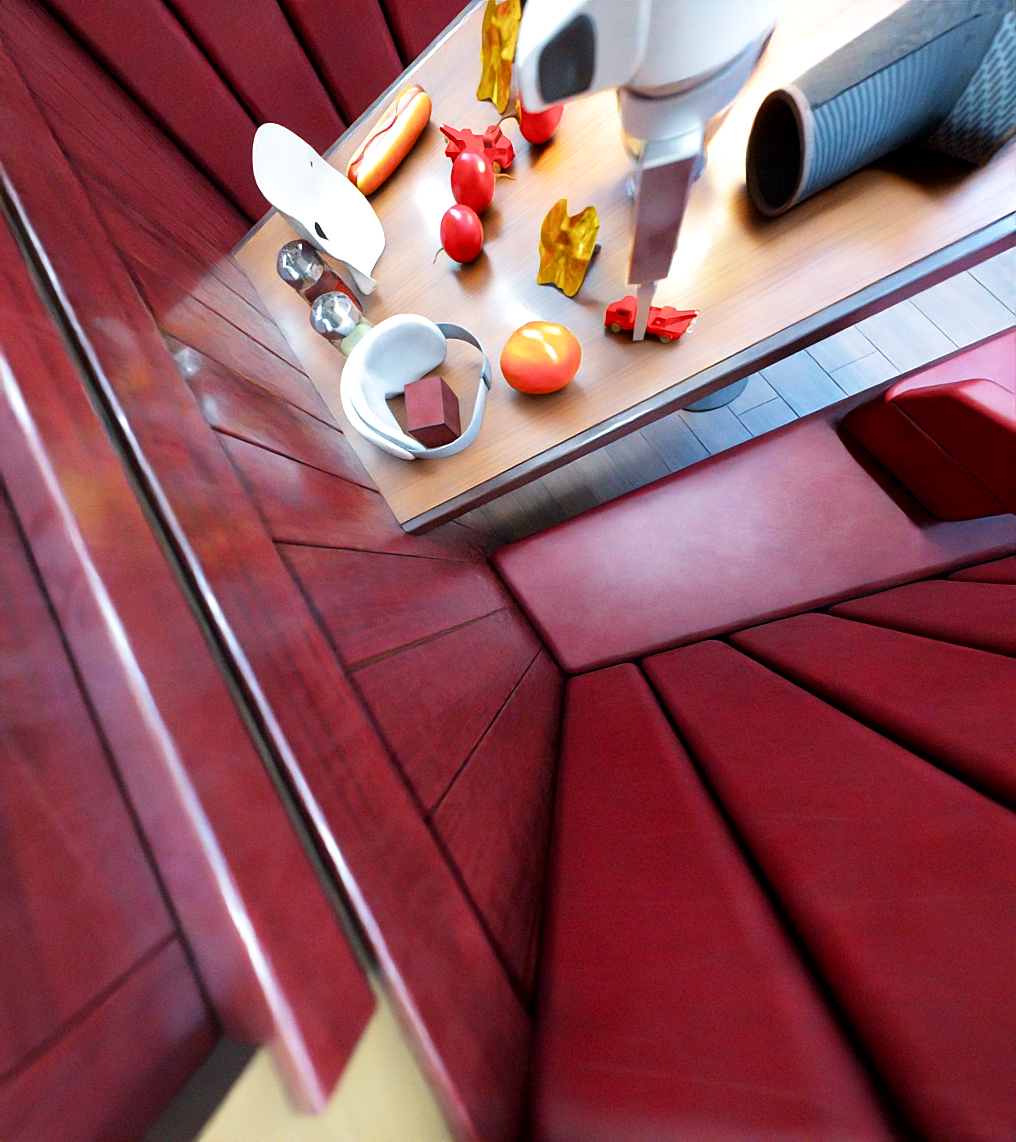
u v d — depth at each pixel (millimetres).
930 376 416
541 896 241
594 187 344
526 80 163
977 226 258
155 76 529
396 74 602
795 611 546
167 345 255
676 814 251
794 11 289
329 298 340
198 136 595
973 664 283
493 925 193
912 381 422
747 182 298
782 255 297
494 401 386
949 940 141
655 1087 133
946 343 797
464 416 398
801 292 293
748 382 925
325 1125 105
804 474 531
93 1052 93
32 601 135
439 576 437
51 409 152
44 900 100
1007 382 395
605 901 209
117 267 251
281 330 484
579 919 205
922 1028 123
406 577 358
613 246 340
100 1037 95
